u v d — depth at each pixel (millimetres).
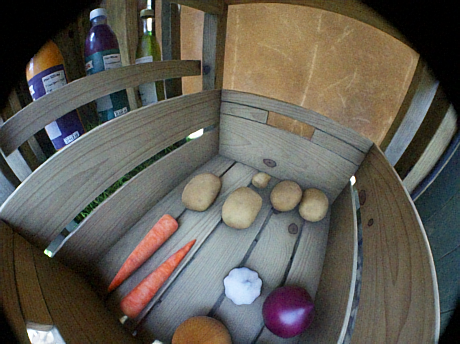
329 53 185
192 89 451
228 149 396
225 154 414
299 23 158
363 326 76
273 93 343
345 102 252
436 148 93
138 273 205
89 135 118
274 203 280
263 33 218
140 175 225
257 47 257
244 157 387
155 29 279
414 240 64
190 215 285
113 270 200
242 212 242
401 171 194
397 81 124
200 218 282
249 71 323
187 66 252
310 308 127
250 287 174
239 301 172
